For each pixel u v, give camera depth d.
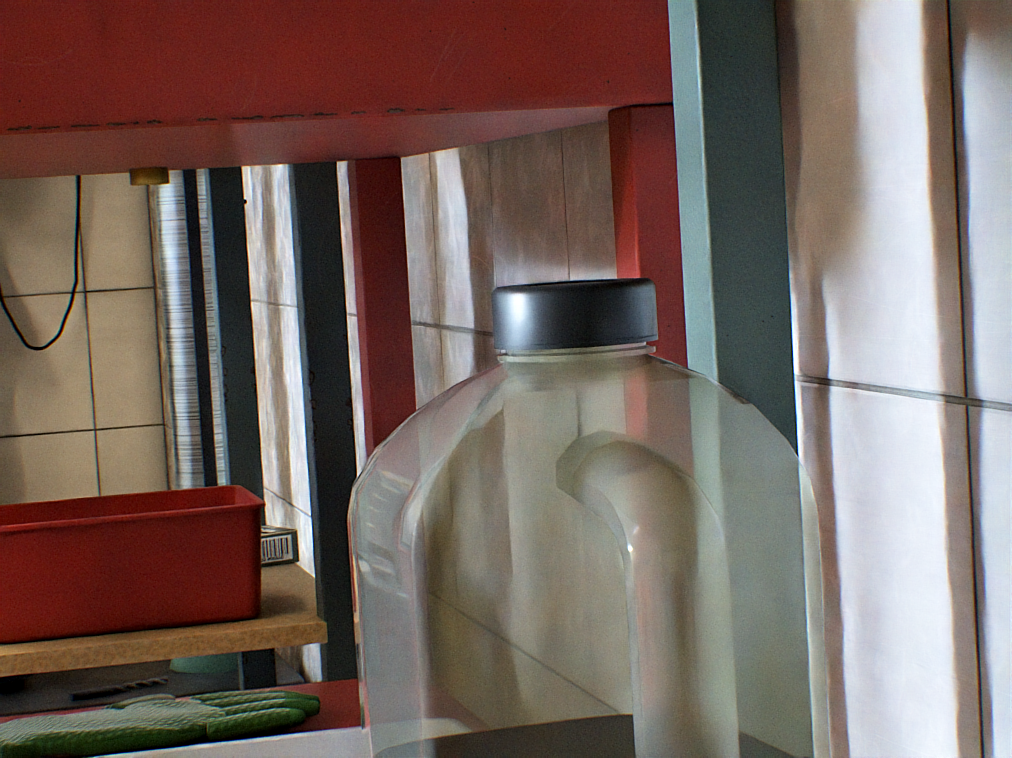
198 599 1.988
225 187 2.472
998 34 0.951
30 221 4.036
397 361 1.814
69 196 4.051
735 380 0.983
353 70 1.084
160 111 1.062
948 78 1.000
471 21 1.097
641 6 1.118
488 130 1.354
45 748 1.611
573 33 1.110
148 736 1.621
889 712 1.112
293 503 2.797
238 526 1.990
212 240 2.477
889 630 1.105
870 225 1.090
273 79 1.075
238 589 1.996
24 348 4.045
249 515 1.991
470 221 1.839
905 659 1.089
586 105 1.118
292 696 1.704
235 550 1.991
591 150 1.510
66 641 1.951
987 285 0.978
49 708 2.636
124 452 4.098
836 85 1.116
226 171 2.472
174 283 2.785
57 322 4.057
